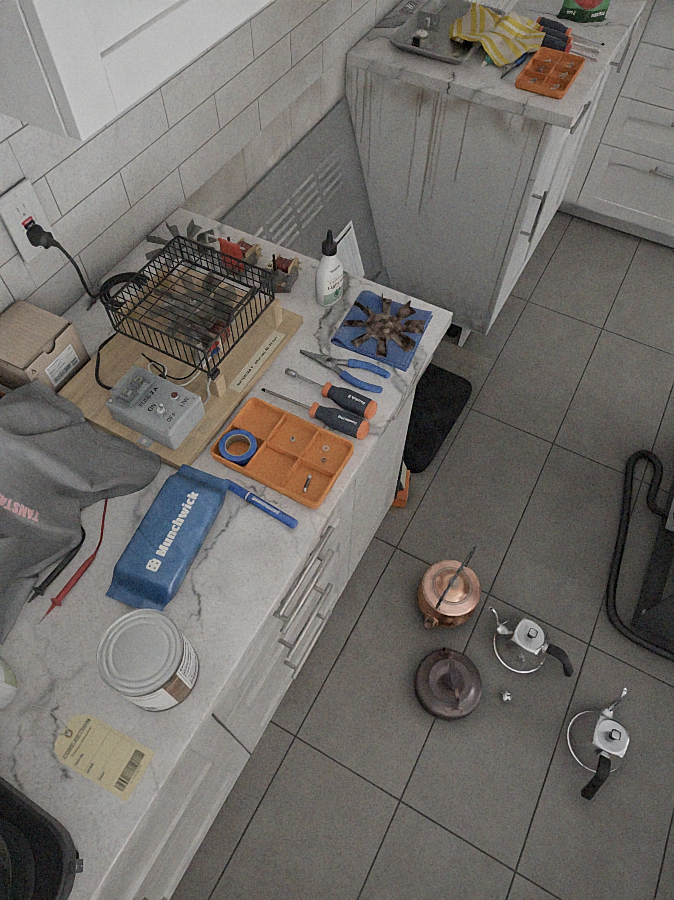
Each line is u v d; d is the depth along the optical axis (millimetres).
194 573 890
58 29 556
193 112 1244
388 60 1669
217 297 1049
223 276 1101
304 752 1597
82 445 982
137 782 747
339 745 1606
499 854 1483
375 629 1768
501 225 1860
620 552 1874
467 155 1744
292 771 1573
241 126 1405
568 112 1542
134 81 659
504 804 1538
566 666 1636
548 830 1510
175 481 913
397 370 1094
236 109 1363
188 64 1175
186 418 961
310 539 920
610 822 1520
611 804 1541
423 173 1857
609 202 2563
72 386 1038
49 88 596
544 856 1482
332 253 1080
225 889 1441
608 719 1543
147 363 1067
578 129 2177
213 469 983
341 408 1049
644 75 2164
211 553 907
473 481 2030
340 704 1660
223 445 979
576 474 2048
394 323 1145
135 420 954
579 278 2547
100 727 779
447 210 1913
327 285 1125
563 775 1574
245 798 1540
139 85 667
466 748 1605
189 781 1091
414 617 1787
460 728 1631
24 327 1006
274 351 1084
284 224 1682
